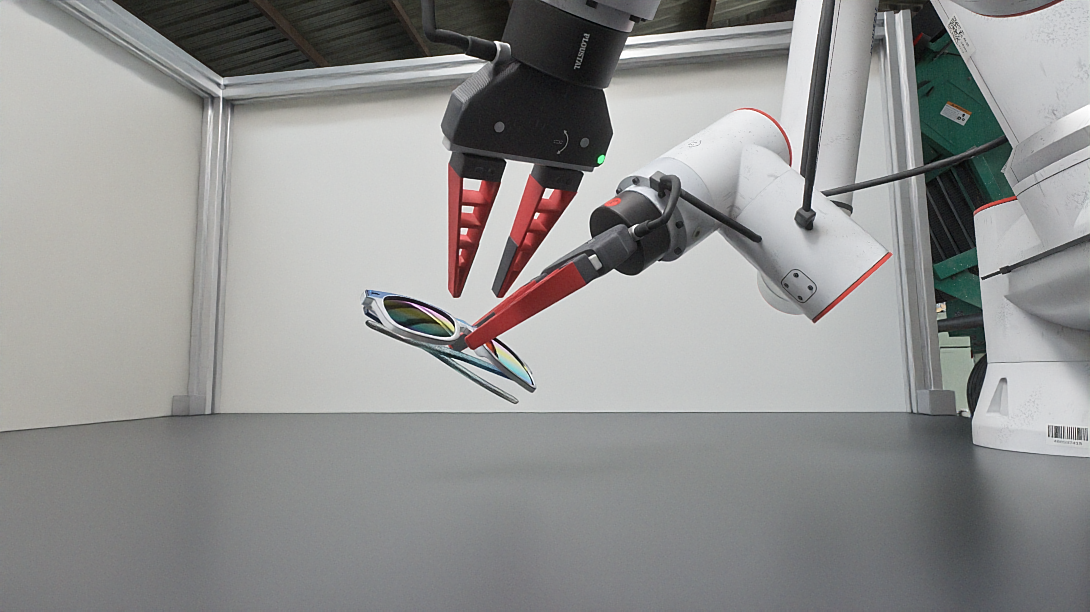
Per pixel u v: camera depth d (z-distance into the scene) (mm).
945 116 3861
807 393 994
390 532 264
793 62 605
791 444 561
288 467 457
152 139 1069
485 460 481
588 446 565
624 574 205
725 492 343
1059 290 436
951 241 4372
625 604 179
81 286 925
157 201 1076
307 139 1196
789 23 1026
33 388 847
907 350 963
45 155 875
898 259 980
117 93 1000
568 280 413
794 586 192
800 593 186
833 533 254
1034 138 413
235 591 194
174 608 180
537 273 1090
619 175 1085
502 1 8987
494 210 1116
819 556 223
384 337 1124
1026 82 412
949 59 3971
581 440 616
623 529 264
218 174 1176
